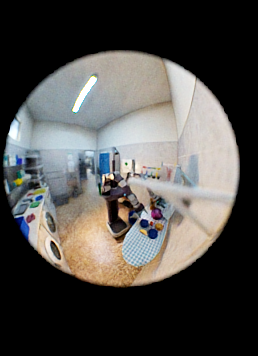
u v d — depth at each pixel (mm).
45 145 1406
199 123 193
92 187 3448
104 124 2495
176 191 123
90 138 2795
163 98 911
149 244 357
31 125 779
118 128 2096
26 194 593
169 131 1143
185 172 540
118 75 516
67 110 1194
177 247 162
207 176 164
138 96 1017
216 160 108
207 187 151
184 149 615
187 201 338
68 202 1908
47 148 1483
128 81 642
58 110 1047
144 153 1639
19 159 464
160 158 1388
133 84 704
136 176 838
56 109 976
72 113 1399
